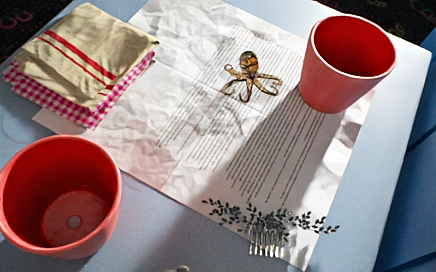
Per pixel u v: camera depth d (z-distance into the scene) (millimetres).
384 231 496
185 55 549
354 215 459
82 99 477
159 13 584
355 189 477
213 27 584
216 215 437
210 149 478
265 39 585
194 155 471
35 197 386
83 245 318
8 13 1724
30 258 390
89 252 369
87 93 479
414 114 550
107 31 532
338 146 505
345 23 496
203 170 463
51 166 379
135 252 406
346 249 437
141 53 510
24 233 346
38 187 384
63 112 473
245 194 454
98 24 537
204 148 478
